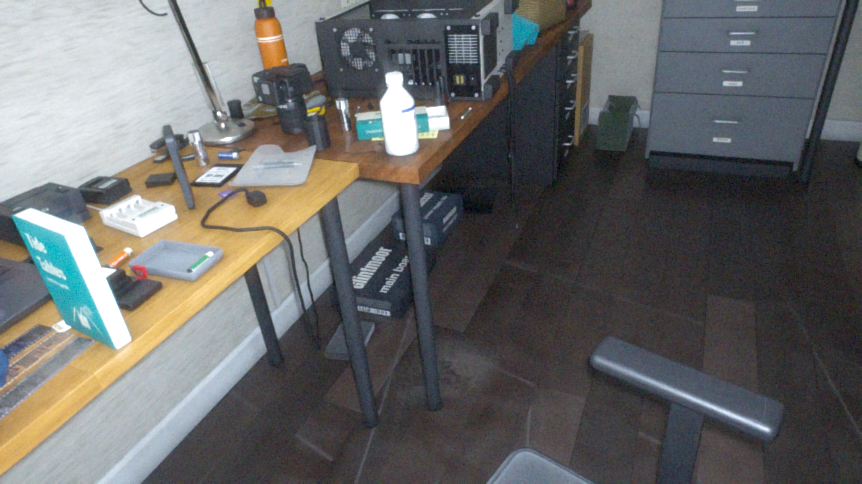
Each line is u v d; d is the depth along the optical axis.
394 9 1.815
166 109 1.388
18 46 1.073
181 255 0.941
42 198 1.032
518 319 1.890
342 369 1.754
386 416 1.582
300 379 1.732
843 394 1.529
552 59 2.407
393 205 2.529
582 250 2.210
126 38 1.268
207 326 1.615
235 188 1.154
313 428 1.567
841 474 1.334
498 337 1.822
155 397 1.482
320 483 1.418
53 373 0.721
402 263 2.103
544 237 2.312
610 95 3.134
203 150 1.256
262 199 1.076
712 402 0.700
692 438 0.763
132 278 0.874
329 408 1.624
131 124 1.308
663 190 2.573
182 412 1.556
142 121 1.333
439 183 2.815
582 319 1.865
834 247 2.099
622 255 2.160
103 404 1.345
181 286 0.866
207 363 1.635
